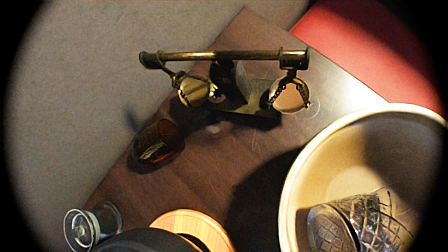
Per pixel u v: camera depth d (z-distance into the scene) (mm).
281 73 380
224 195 381
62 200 410
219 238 357
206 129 410
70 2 191
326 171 309
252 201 365
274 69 385
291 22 678
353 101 337
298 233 264
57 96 256
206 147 404
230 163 386
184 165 413
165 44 346
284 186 234
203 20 372
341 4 630
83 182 430
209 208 386
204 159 402
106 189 465
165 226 391
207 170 397
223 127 400
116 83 324
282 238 226
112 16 242
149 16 283
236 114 395
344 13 624
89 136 356
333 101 347
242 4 420
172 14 311
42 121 260
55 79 238
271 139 370
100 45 258
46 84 232
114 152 448
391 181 292
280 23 621
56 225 449
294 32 671
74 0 193
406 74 545
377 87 569
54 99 255
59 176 358
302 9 667
